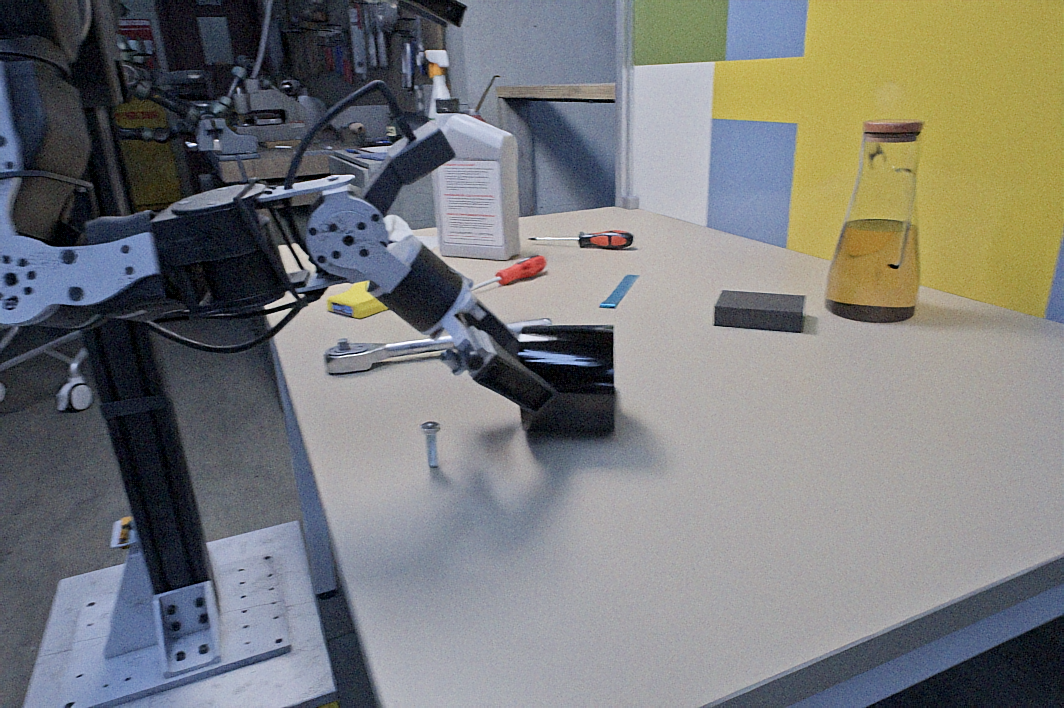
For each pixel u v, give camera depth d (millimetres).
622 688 365
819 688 387
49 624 909
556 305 975
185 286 504
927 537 471
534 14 2369
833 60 1069
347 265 505
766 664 376
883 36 984
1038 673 1058
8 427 2562
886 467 554
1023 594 444
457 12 855
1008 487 522
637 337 846
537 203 2583
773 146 1214
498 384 550
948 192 937
